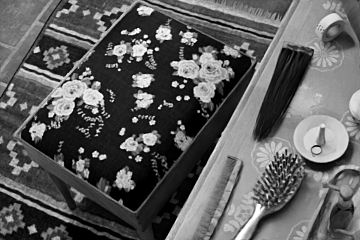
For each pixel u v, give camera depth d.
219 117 1.795
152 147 1.669
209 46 1.802
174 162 1.686
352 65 1.378
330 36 1.397
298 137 1.290
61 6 2.528
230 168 1.281
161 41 1.818
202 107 1.721
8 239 2.089
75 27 2.472
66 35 2.458
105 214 2.102
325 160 1.258
